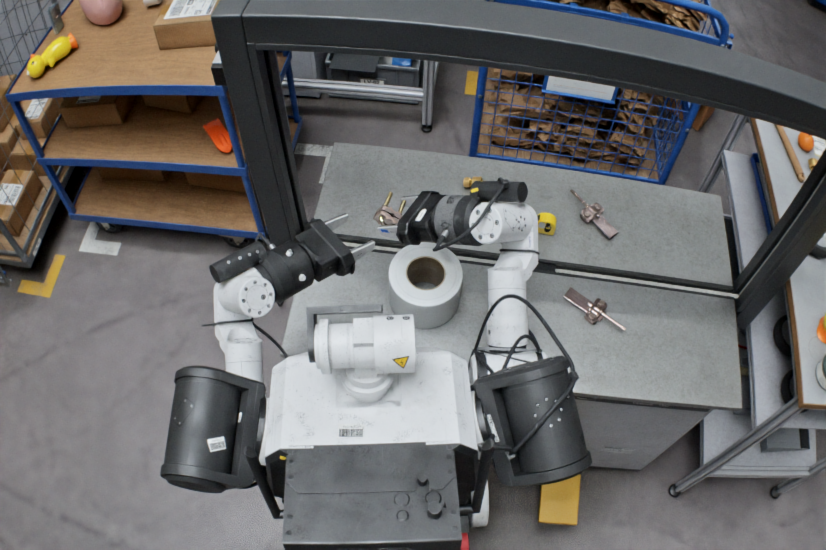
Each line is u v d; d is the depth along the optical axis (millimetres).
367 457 755
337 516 706
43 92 1687
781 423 1394
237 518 2001
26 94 1693
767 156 1588
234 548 1953
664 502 2036
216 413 799
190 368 812
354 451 760
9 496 1962
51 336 2288
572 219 1588
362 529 696
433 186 1627
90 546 1913
